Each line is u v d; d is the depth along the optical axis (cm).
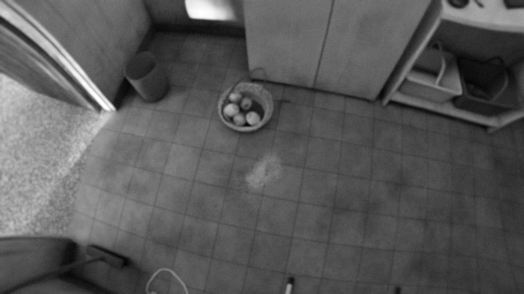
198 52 194.9
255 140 168.9
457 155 162.1
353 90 166.3
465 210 148.2
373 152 164.6
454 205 149.8
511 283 131.7
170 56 194.6
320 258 143.1
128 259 142.9
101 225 150.1
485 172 156.8
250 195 156.9
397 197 153.9
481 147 163.7
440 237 143.1
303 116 174.1
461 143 165.2
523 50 142.7
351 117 173.4
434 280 133.8
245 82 184.0
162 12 185.5
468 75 163.5
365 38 124.0
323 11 115.1
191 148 167.8
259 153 165.9
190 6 177.2
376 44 125.6
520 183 153.1
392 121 172.0
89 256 142.5
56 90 161.1
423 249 141.3
